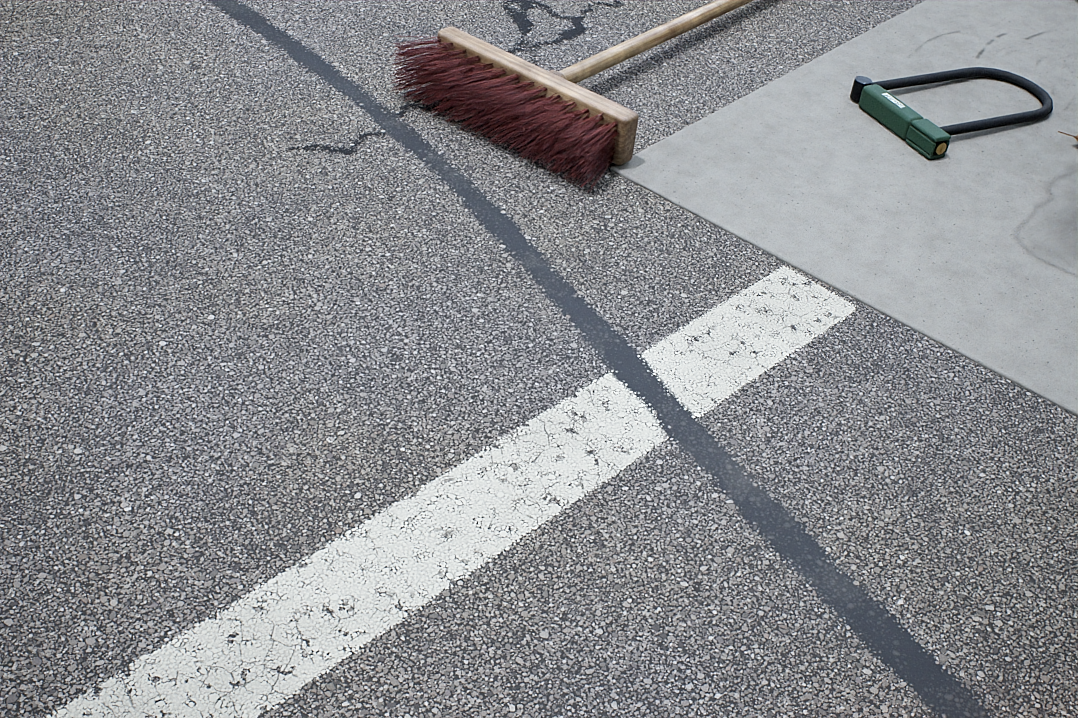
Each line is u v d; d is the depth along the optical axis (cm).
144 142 168.9
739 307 153.3
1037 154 186.0
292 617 113.8
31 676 107.0
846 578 122.8
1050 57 210.2
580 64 184.4
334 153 170.9
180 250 152.2
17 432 127.8
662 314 151.0
